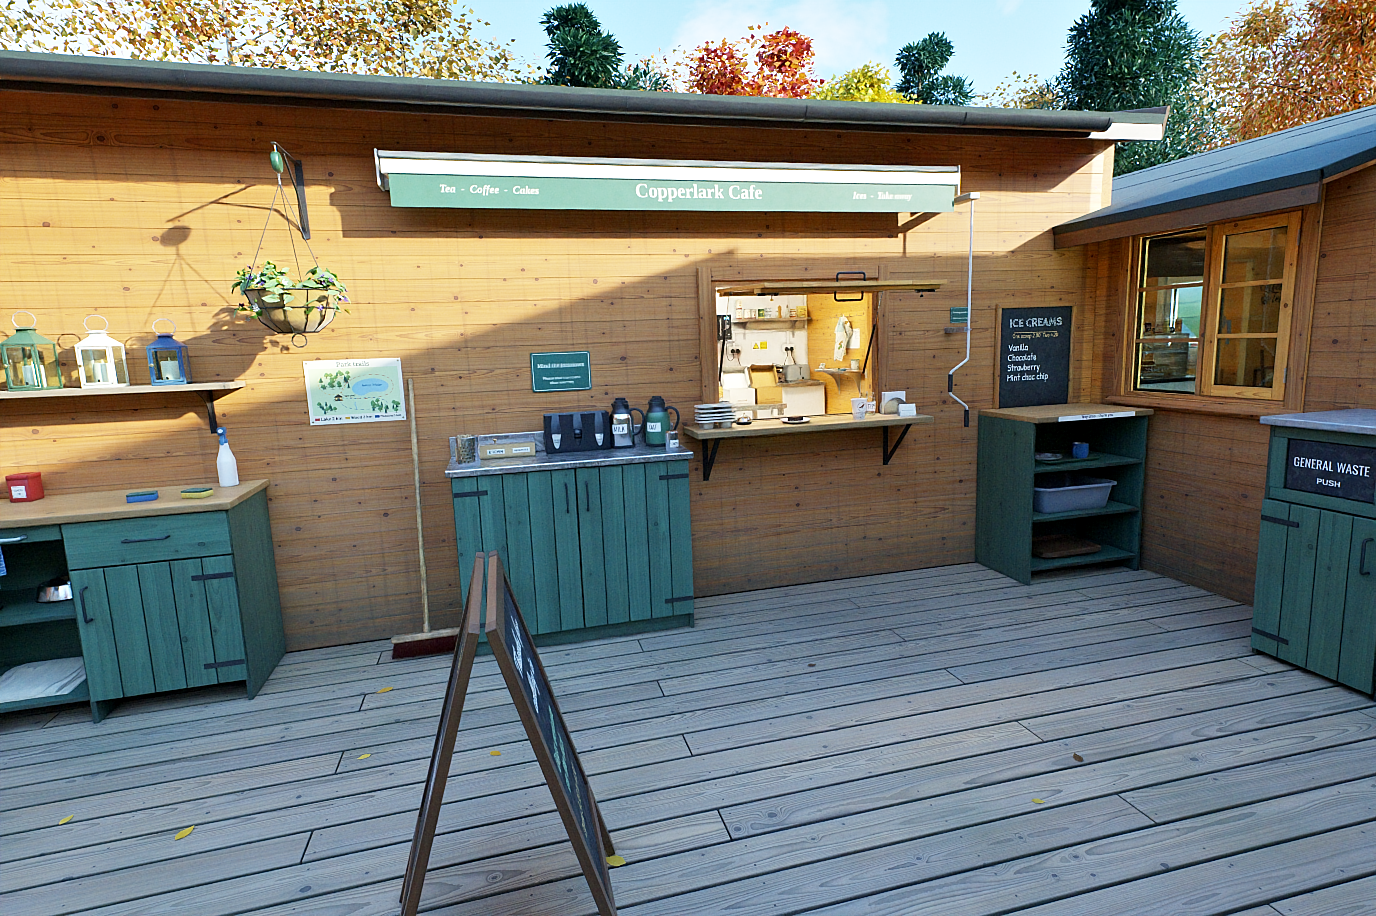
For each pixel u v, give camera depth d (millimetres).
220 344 3286
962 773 2378
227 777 2520
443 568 3678
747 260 3866
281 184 3261
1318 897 1847
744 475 4033
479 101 3047
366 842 2157
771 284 3168
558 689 3045
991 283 4269
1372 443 2691
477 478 3242
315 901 1940
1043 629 3477
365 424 3488
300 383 3391
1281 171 3241
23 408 3134
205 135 3164
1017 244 4278
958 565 4451
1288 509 2969
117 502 2981
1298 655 2979
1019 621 3578
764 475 4066
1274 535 3029
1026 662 3142
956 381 4300
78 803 2418
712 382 3889
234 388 3324
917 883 1931
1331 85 11661
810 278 3952
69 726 2923
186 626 2950
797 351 8616
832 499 4196
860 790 2307
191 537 2909
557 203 3413
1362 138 3388
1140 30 18741
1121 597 3849
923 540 4395
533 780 2422
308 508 3475
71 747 2765
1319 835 2063
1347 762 2391
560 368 3682
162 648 2939
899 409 3968
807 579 4226
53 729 2906
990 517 4327
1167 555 4122
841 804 2242
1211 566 3874
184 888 2020
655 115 3289
